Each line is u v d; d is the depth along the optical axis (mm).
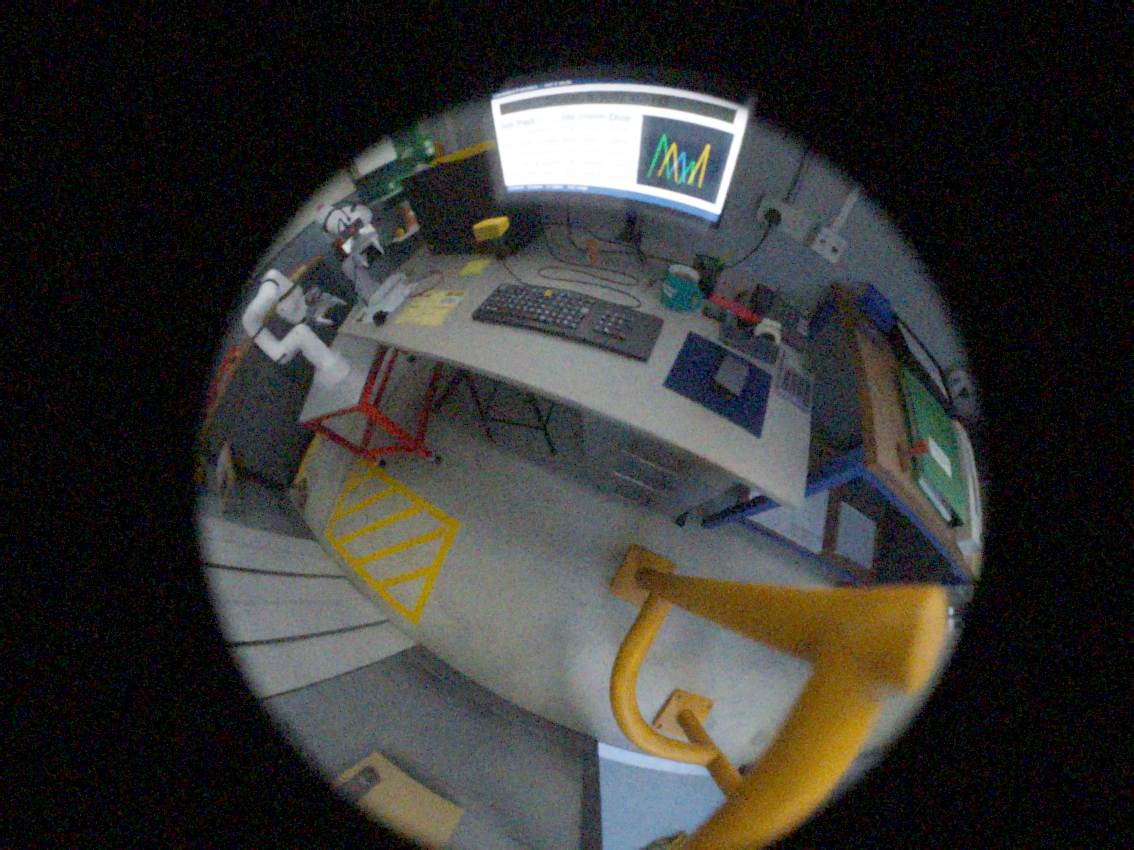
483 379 1363
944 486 217
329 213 258
